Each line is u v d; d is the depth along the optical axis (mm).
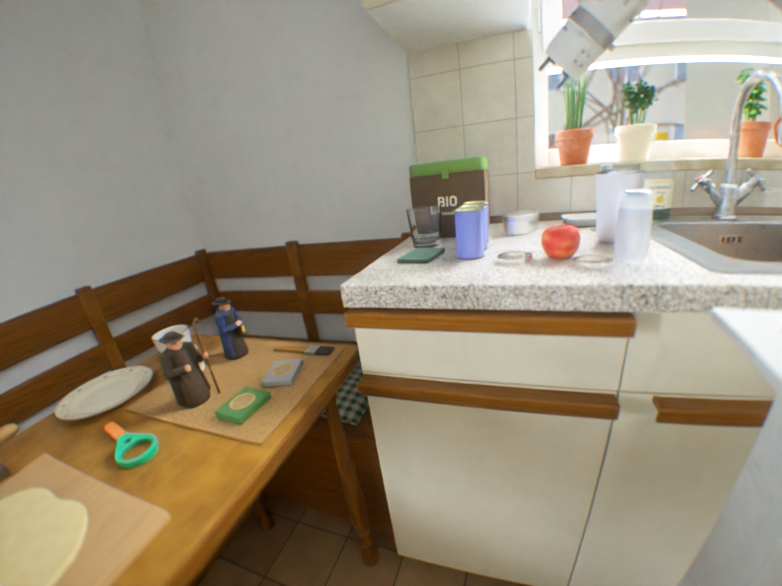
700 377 428
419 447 662
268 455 430
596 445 527
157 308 1238
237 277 1375
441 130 930
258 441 452
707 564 331
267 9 945
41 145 835
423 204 822
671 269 433
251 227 1297
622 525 574
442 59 854
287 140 1102
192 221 1379
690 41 776
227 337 678
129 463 420
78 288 949
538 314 457
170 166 1265
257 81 1051
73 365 924
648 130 789
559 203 902
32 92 786
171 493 379
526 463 589
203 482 394
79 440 487
